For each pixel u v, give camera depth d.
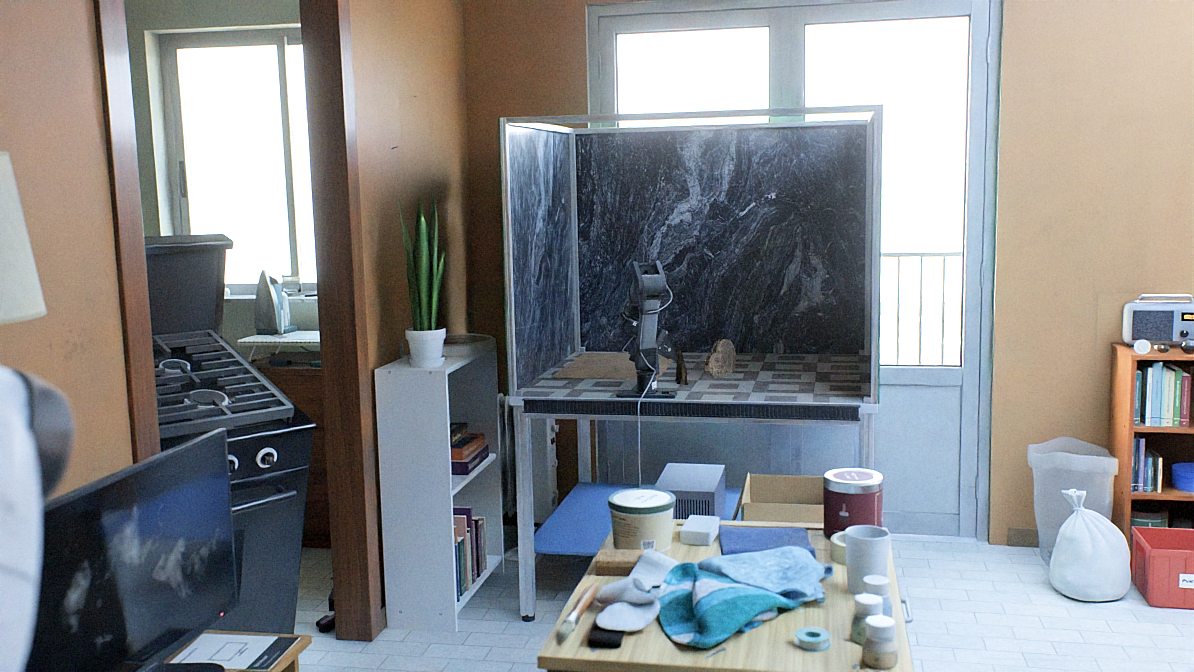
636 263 3.430
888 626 1.573
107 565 1.920
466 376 4.054
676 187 4.294
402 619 3.634
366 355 3.485
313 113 3.341
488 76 4.461
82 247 2.174
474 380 4.050
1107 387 4.171
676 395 3.511
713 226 4.284
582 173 4.363
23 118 2.017
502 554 4.122
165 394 2.760
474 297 4.600
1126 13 3.987
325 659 3.427
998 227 4.167
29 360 2.032
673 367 4.037
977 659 3.329
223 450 2.284
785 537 2.124
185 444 2.156
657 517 2.061
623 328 3.677
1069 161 4.089
